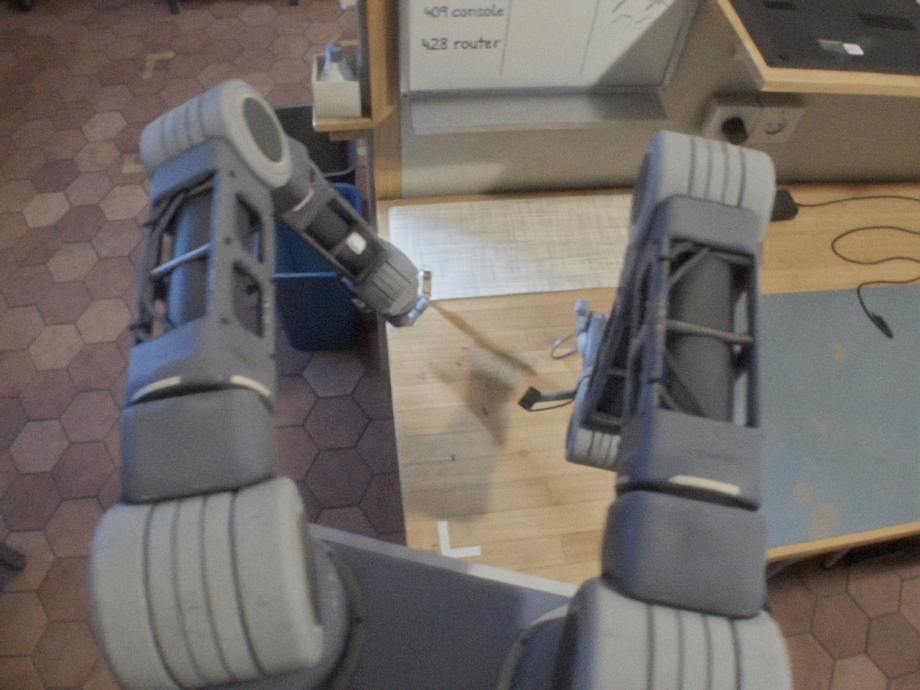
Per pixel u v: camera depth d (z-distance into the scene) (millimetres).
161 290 507
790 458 1040
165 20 2789
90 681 1514
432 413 1049
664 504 388
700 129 1198
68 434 1827
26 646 1539
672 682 341
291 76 2625
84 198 2260
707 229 489
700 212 497
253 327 2037
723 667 346
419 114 1044
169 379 415
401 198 1273
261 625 357
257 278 509
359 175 2371
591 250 1225
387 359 1763
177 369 418
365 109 1122
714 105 1138
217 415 409
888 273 1250
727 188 504
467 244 1215
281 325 2046
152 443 398
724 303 475
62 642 1553
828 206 1328
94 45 2690
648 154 539
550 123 1043
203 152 527
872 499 1011
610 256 1221
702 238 486
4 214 2212
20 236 2165
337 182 1862
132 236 2186
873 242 1288
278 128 611
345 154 2115
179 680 362
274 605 358
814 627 1676
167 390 416
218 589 355
